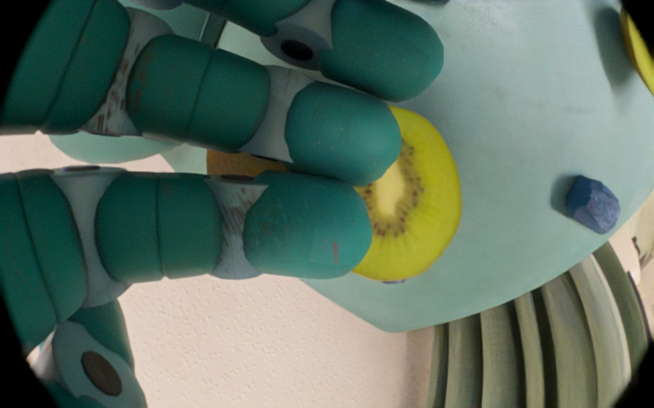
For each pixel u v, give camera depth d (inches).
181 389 3.52
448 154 2.42
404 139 2.45
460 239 3.95
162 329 4.42
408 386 8.79
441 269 4.64
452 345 8.07
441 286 5.02
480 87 2.29
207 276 6.67
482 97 2.36
